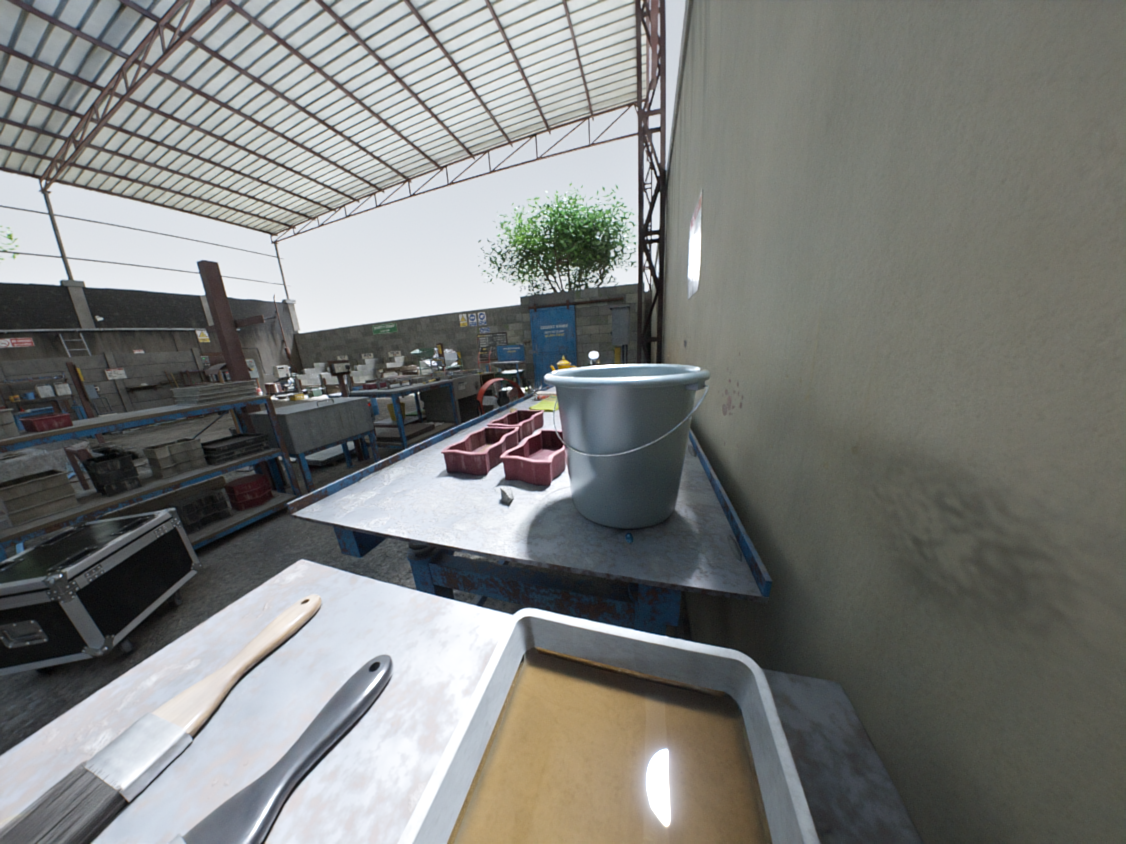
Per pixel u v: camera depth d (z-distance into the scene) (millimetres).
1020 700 130
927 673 185
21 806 141
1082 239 112
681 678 205
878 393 245
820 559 321
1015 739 129
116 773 153
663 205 2652
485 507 590
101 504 1275
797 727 184
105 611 967
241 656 237
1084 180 109
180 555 1306
